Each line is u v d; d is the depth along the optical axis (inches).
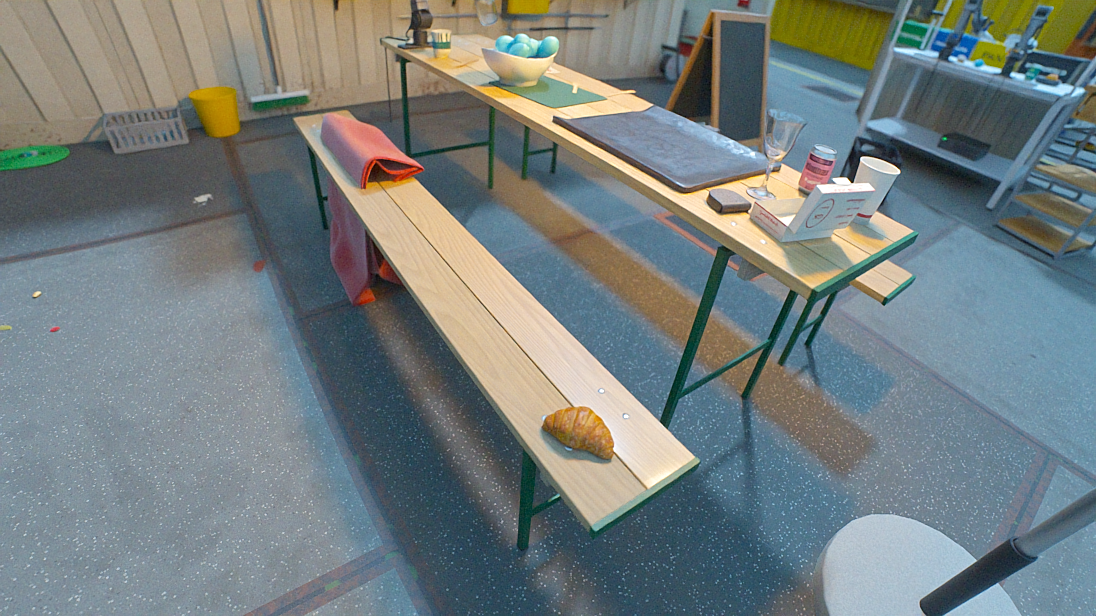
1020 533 53.35
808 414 65.56
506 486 52.89
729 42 118.02
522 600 43.68
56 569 39.86
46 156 100.27
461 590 43.71
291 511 47.24
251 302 70.77
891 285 58.56
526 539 46.37
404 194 62.47
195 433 52.43
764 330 78.93
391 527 47.58
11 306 64.12
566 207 103.90
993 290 99.34
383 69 144.79
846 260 37.28
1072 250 123.13
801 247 37.95
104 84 105.64
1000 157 155.70
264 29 119.61
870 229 42.63
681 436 60.71
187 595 39.69
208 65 115.97
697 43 118.95
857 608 42.57
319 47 129.80
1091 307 98.97
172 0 104.78
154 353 60.68
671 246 96.16
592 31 180.24
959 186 152.51
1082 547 52.65
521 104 58.24
